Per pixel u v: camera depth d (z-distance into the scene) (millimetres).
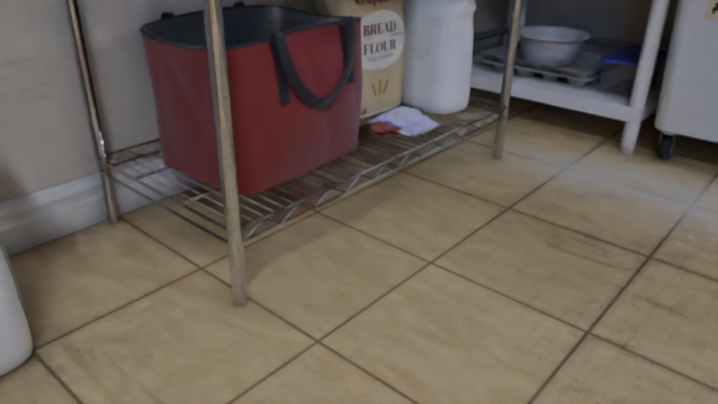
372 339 919
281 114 995
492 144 1680
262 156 1011
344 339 918
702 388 833
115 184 1249
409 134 1263
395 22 1358
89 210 1218
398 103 1468
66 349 890
